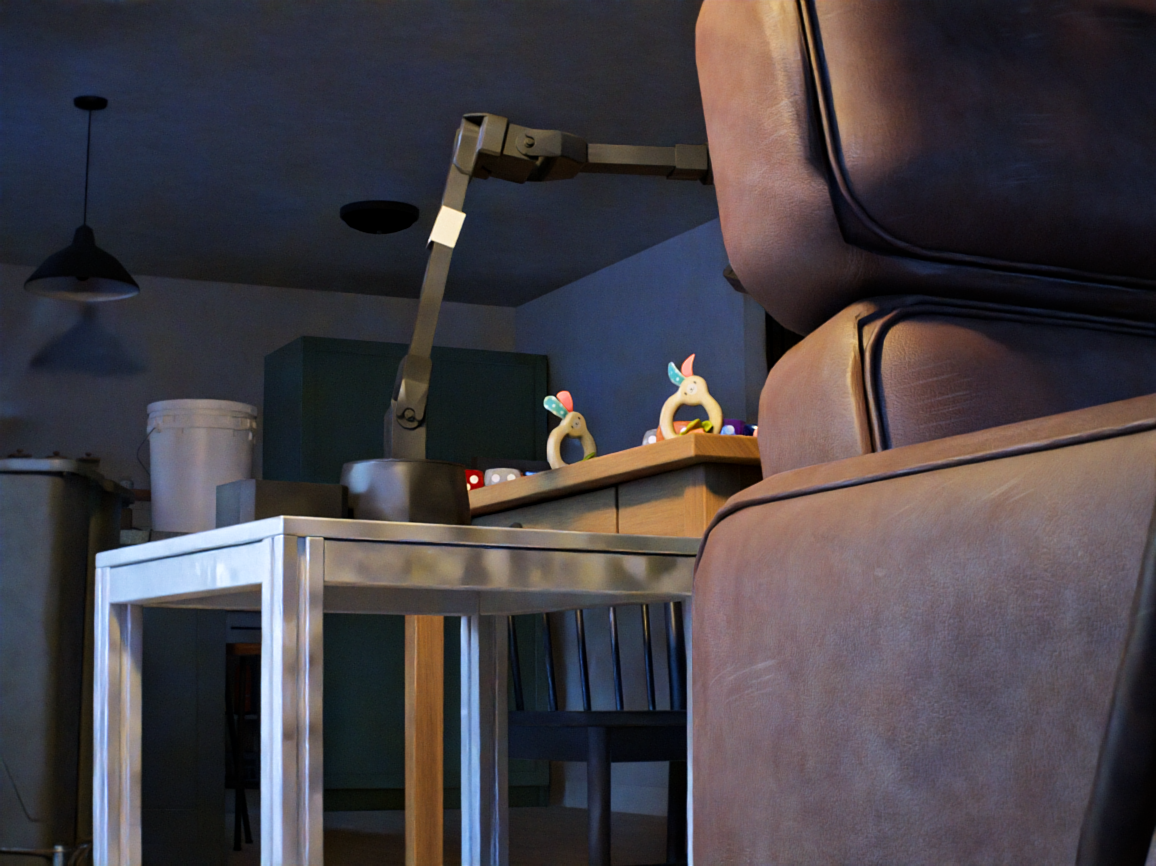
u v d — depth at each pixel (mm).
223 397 9025
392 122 6626
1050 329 1243
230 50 5853
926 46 1243
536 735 2983
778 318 1288
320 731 1606
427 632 2742
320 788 1600
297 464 8585
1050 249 1259
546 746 2951
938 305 1227
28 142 6762
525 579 1734
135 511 8760
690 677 1856
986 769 883
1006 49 1273
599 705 8681
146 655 5036
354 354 8729
